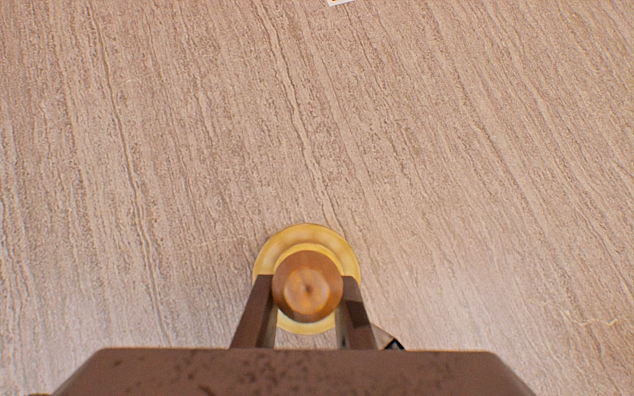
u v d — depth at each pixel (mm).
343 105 317
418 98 324
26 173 282
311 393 61
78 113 299
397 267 279
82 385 61
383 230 287
